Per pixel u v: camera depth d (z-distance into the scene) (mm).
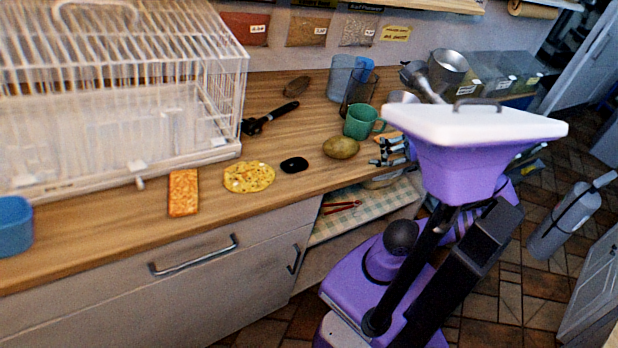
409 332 1161
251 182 864
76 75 847
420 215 1864
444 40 1674
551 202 2773
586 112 4361
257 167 896
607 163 3634
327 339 1233
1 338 651
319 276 1490
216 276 954
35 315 666
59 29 773
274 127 1022
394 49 1495
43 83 801
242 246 940
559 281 2252
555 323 2019
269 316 1387
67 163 647
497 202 1025
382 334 1059
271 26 1079
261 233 956
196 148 863
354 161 1080
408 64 1214
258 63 1133
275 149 975
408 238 1103
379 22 1343
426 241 815
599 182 2001
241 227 884
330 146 1010
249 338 1312
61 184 659
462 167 651
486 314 1847
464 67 1199
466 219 1165
